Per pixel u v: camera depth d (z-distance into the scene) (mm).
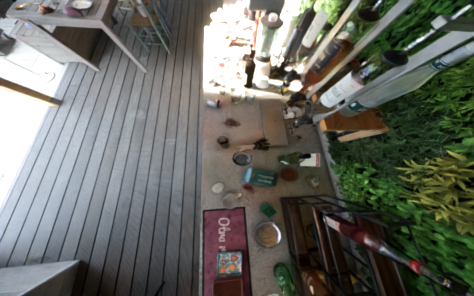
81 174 1461
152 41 2204
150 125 1717
